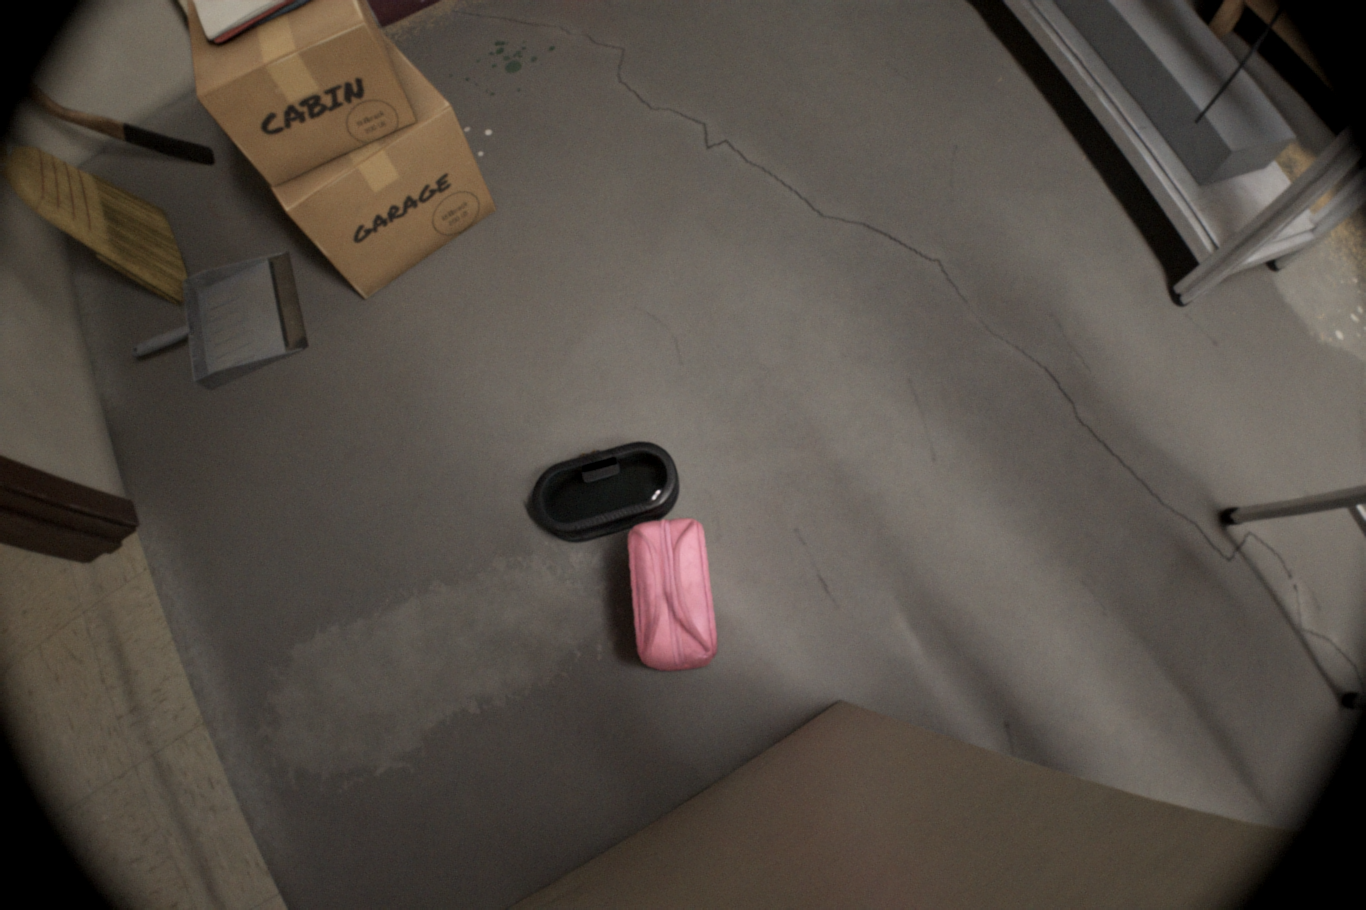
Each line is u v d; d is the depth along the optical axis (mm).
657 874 651
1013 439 1095
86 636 1027
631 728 968
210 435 1143
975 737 946
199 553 1072
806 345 1163
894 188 1268
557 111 1358
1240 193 1077
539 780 947
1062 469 1075
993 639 992
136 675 1005
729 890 496
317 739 971
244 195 1322
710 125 1332
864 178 1278
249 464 1123
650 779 944
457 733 971
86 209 1038
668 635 774
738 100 1352
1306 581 993
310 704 988
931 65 1376
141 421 1158
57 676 1003
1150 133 1123
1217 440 1082
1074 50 1197
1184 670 960
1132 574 1014
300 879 902
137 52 1283
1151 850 240
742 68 1383
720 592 1029
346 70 866
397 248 1178
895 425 1110
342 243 1082
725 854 591
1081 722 945
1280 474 1056
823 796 589
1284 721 921
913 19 1426
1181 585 1004
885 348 1157
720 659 997
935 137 1308
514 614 1027
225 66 802
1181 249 1211
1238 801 887
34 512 884
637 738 963
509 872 905
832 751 720
